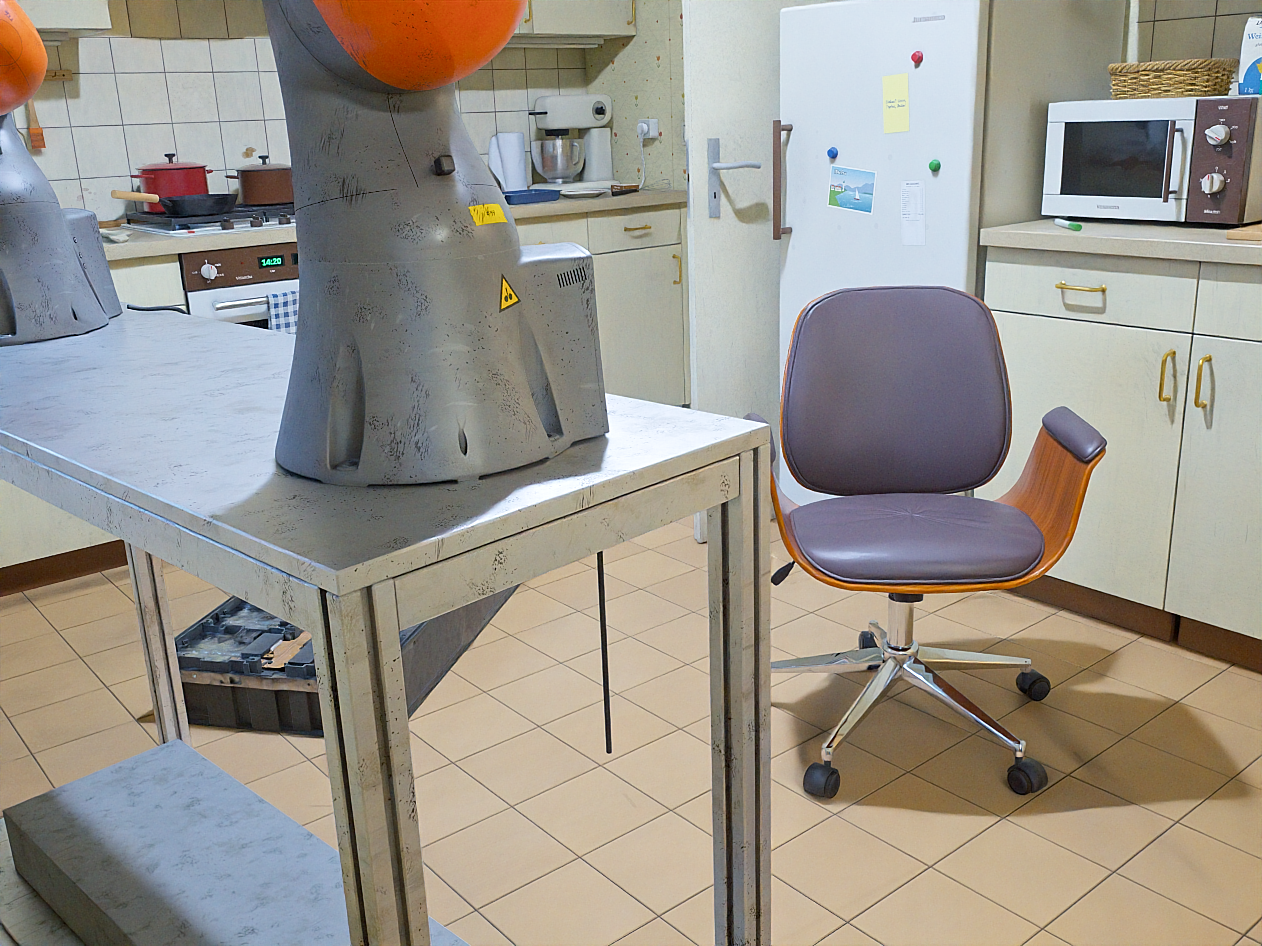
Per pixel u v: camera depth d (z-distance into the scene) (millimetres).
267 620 2597
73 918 1578
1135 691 2439
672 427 988
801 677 2553
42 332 1504
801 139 3017
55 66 3441
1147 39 2911
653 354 4372
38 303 1504
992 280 2725
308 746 2346
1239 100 2403
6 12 1406
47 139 3467
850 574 1994
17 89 1439
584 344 949
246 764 2289
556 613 2926
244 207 3702
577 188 4310
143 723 2462
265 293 3362
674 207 4290
